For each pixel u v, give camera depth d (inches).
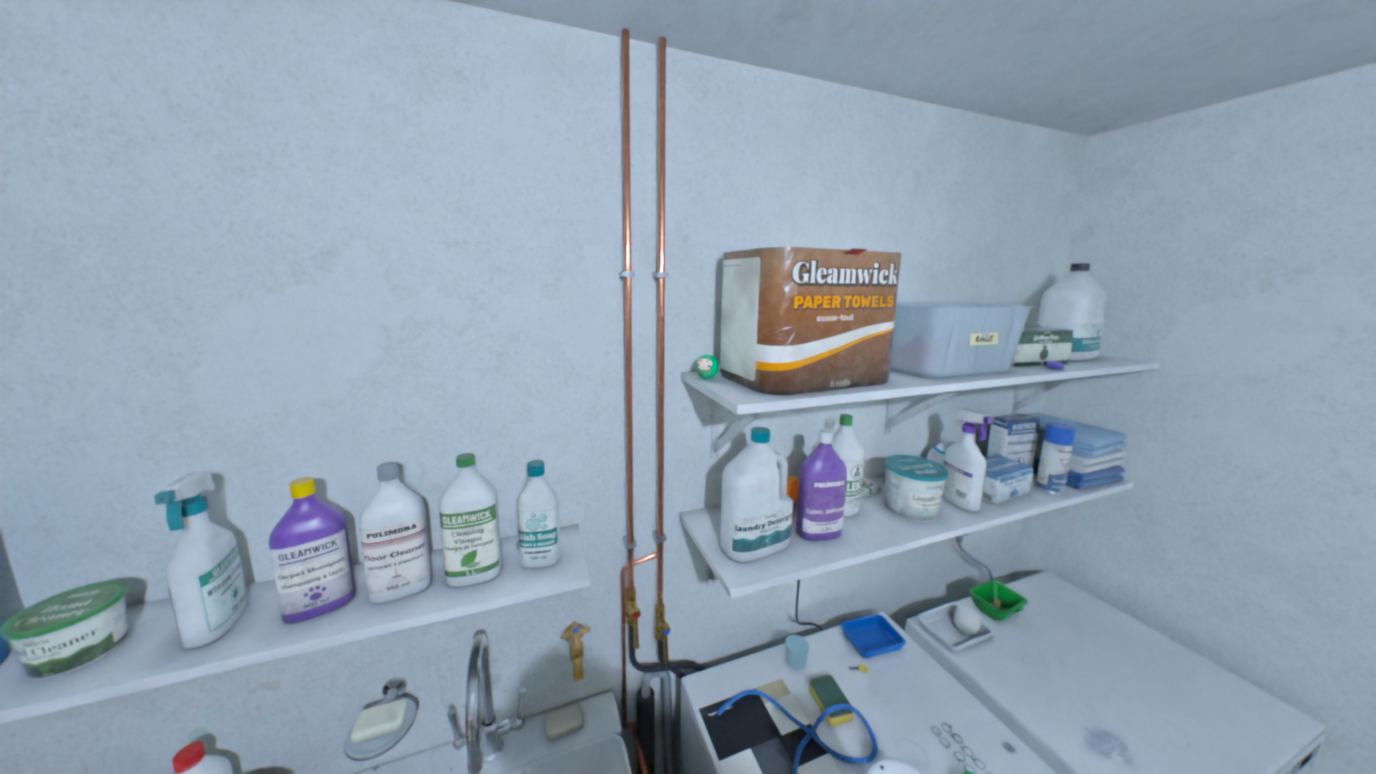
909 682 42.21
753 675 42.78
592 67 33.21
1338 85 37.77
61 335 25.63
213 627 25.80
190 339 27.70
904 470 41.94
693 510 43.08
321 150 28.37
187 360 27.82
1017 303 55.36
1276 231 41.26
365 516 28.06
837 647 46.19
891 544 37.79
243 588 28.42
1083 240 55.58
